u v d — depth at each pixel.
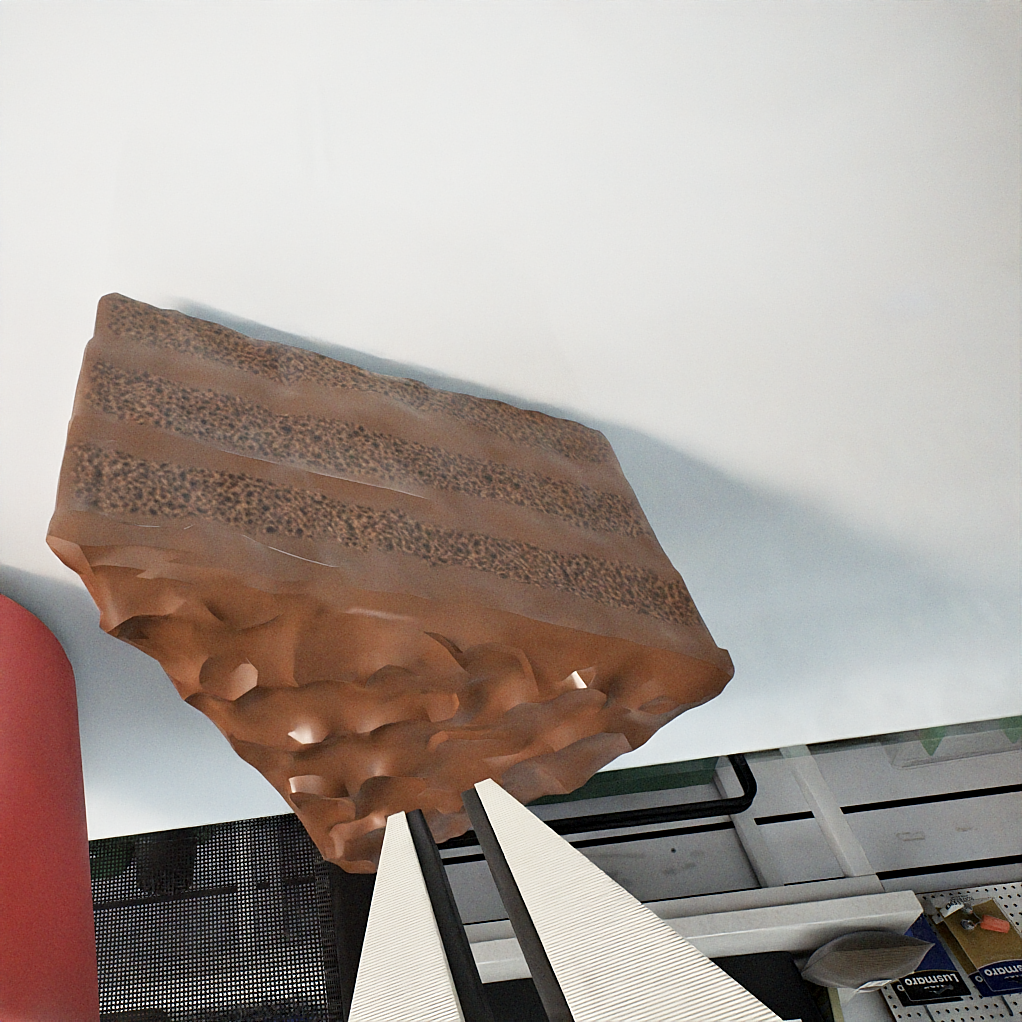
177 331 0.152
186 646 0.122
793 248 0.165
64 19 0.132
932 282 0.171
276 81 0.139
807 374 0.185
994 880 1.331
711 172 0.154
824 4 0.136
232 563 0.116
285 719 0.136
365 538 0.130
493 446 0.162
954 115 0.149
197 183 0.150
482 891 1.439
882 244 0.165
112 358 0.140
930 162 0.155
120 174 0.148
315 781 0.147
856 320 0.176
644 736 0.146
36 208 0.151
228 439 0.136
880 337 0.179
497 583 0.133
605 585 0.143
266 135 0.145
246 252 0.159
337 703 0.134
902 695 0.271
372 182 0.151
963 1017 1.203
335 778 0.148
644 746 0.283
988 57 0.143
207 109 0.142
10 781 0.168
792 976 1.061
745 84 0.144
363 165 0.149
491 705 0.136
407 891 0.093
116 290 0.163
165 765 0.274
